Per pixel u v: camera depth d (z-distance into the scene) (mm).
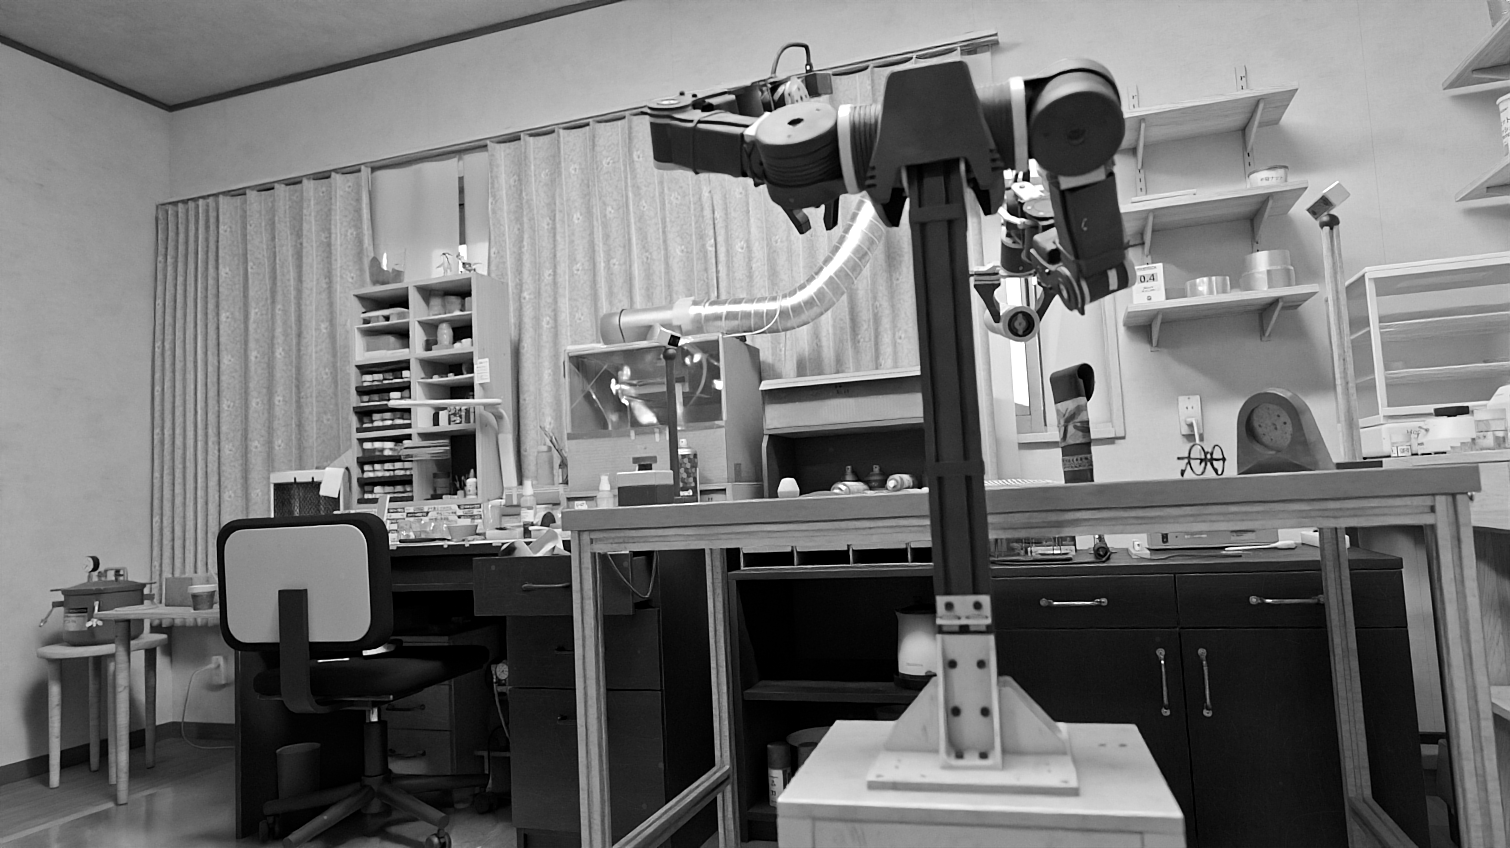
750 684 2163
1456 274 1981
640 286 2786
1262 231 2337
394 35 3163
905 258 2582
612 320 2545
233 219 3382
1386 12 2275
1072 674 1844
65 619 2865
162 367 3418
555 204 2955
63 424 3138
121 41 3110
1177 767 1773
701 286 2785
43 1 2854
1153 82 2441
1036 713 1031
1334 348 1414
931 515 1021
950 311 1029
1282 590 1733
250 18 3010
